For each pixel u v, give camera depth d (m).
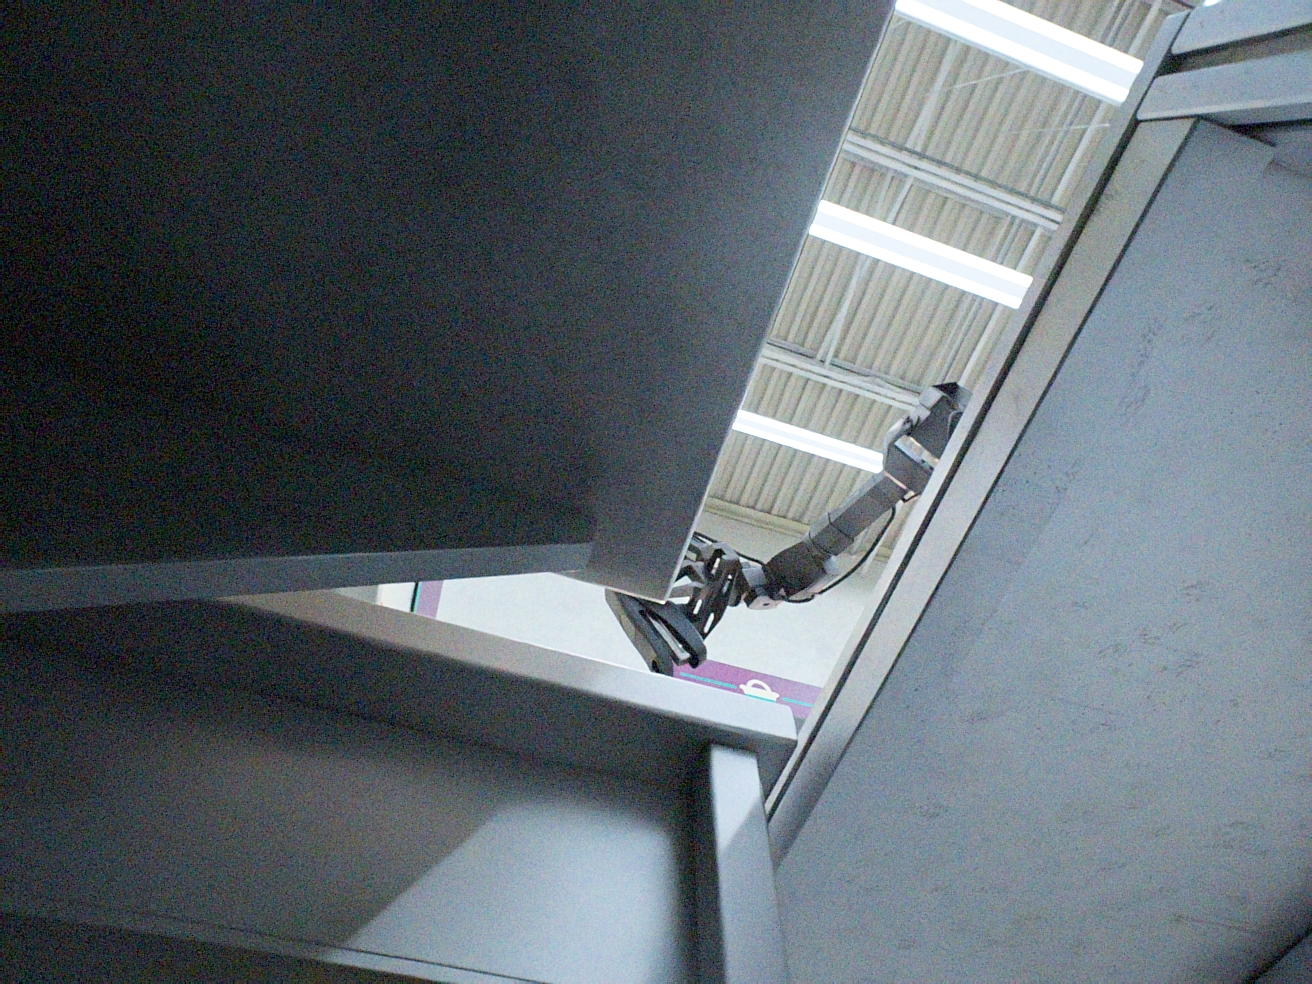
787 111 0.336
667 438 0.411
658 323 0.381
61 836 0.312
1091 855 0.492
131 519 0.301
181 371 0.390
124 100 0.331
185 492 0.328
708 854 0.366
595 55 0.325
